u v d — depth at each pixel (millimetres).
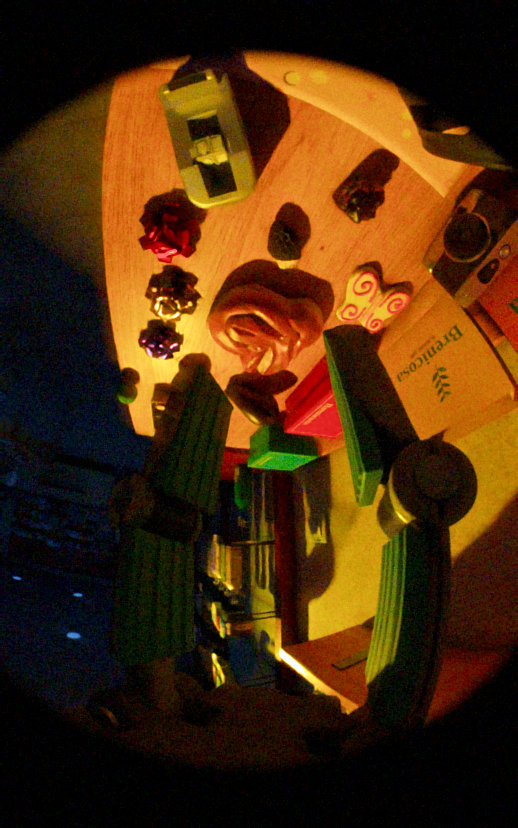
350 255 211
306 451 544
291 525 721
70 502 3635
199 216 179
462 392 181
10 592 2125
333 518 553
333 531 540
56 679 858
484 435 242
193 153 102
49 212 626
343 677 187
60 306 1127
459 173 97
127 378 412
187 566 53
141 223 168
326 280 244
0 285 867
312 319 259
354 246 201
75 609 2594
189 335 325
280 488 774
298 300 256
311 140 112
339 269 229
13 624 1354
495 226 95
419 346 239
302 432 455
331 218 177
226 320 253
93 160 491
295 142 115
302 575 614
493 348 180
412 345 250
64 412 2375
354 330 55
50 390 1948
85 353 1534
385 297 244
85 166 502
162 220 162
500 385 139
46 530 4472
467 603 186
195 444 64
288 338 276
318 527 582
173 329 314
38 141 309
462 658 128
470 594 188
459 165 90
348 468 541
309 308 256
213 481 68
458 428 230
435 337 216
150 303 271
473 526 227
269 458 553
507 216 80
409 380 253
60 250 817
